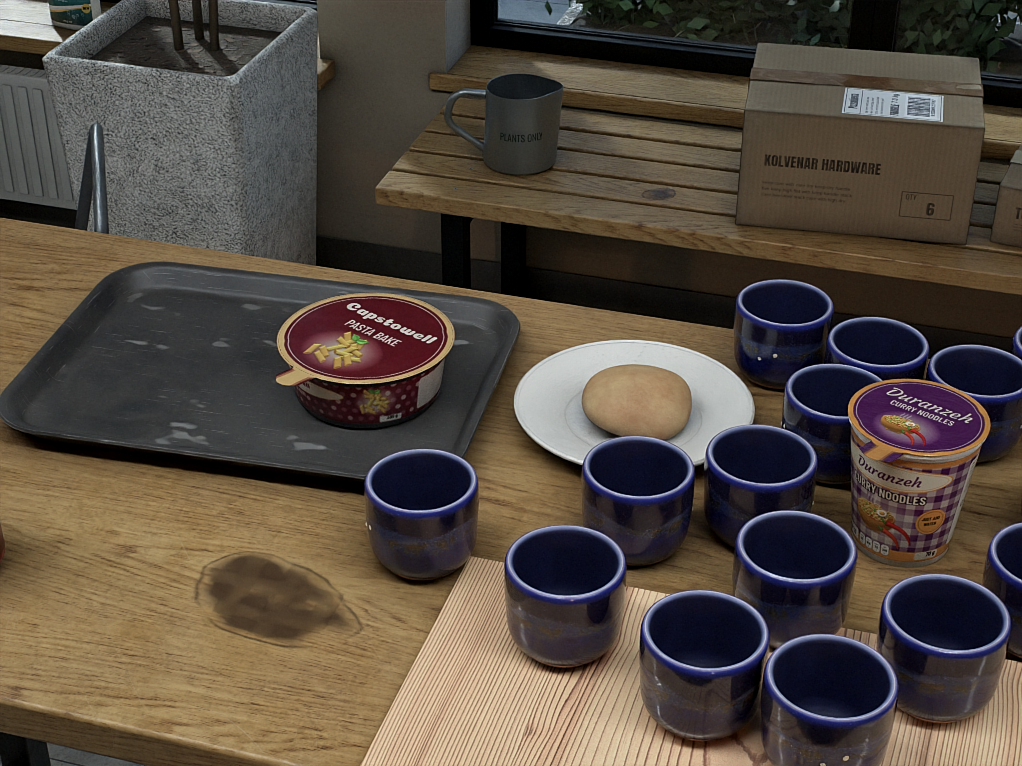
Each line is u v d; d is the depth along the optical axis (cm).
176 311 152.1
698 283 327.9
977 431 118.3
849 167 266.9
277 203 308.7
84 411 138.7
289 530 126.2
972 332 316.3
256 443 135.0
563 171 293.8
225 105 283.8
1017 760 106.5
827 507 128.7
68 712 110.2
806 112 263.9
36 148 347.1
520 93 295.2
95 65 287.4
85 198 278.9
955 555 123.9
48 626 117.1
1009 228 268.6
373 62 323.8
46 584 120.9
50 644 115.6
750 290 142.9
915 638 113.0
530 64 324.1
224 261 160.6
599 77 318.9
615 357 143.9
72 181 302.3
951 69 278.2
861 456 119.5
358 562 123.0
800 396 132.9
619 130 306.3
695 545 124.8
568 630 110.1
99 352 146.3
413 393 135.6
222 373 143.6
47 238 164.4
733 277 325.1
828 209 271.3
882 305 319.0
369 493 118.6
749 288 142.9
